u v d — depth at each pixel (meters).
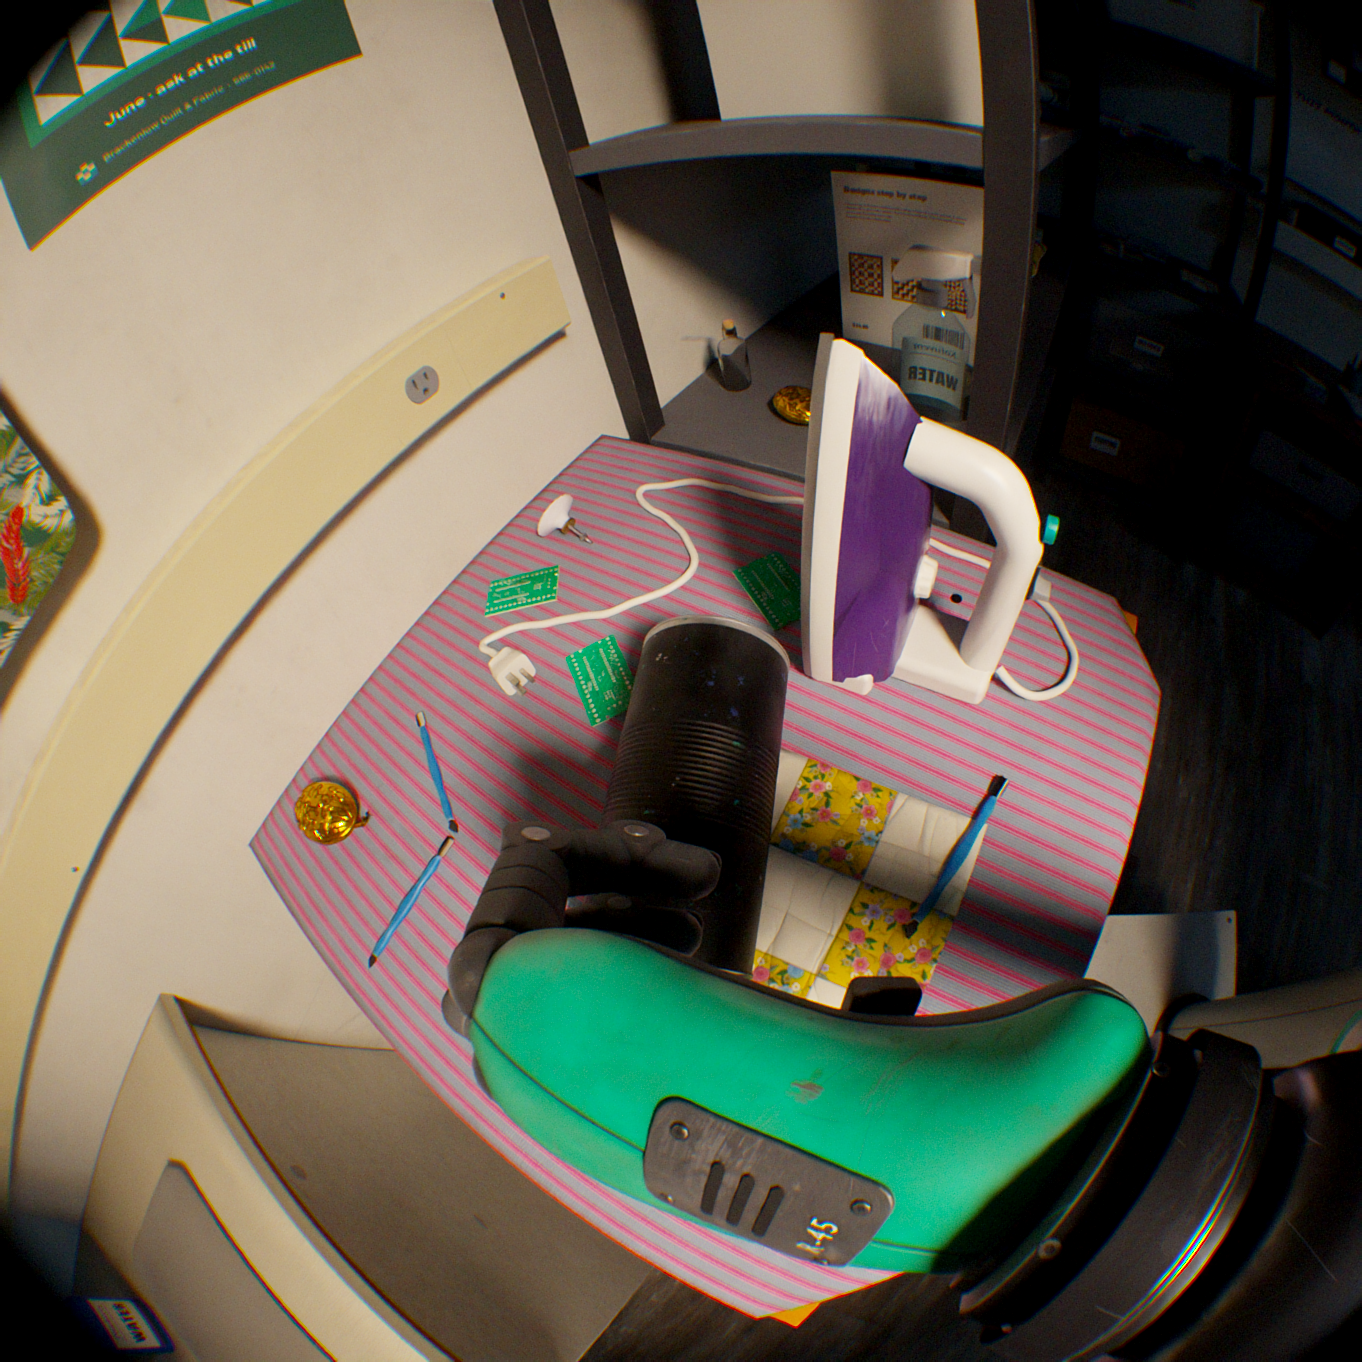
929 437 0.268
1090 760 0.359
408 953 0.364
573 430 0.638
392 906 0.387
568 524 0.555
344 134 0.244
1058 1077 0.056
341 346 0.361
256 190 0.218
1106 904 0.306
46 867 0.210
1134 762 0.350
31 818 0.198
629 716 0.348
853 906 0.342
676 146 0.347
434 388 0.422
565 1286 0.383
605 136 0.441
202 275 0.225
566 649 0.493
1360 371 0.709
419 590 0.548
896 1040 0.076
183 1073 0.296
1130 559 1.503
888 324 0.727
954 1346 0.506
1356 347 0.747
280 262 0.274
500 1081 0.094
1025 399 0.650
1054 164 1.098
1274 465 1.059
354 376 0.365
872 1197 0.056
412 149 0.300
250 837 0.444
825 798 0.385
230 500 0.309
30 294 0.104
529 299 0.456
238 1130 0.279
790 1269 0.213
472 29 0.246
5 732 0.188
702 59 0.452
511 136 0.363
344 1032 0.627
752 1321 0.644
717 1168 0.066
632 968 0.093
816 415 0.275
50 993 0.214
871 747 0.399
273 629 0.414
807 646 0.393
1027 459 1.124
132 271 0.172
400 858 0.409
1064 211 1.222
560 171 0.409
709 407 0.722
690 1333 0.635
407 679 0.509
